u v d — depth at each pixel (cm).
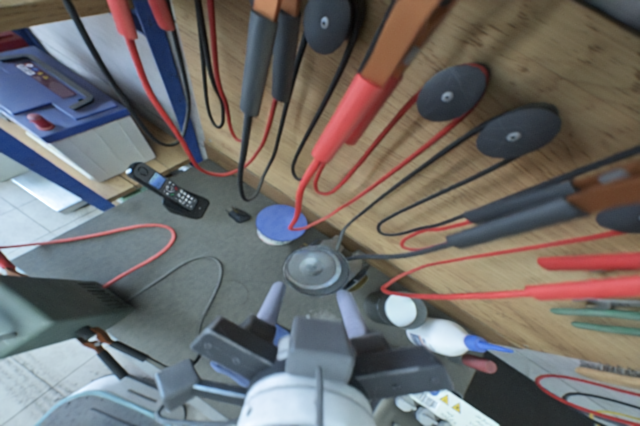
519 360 57.0
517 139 17.0
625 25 12.7
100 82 61.5
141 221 49.9
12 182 126.5
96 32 43.3
